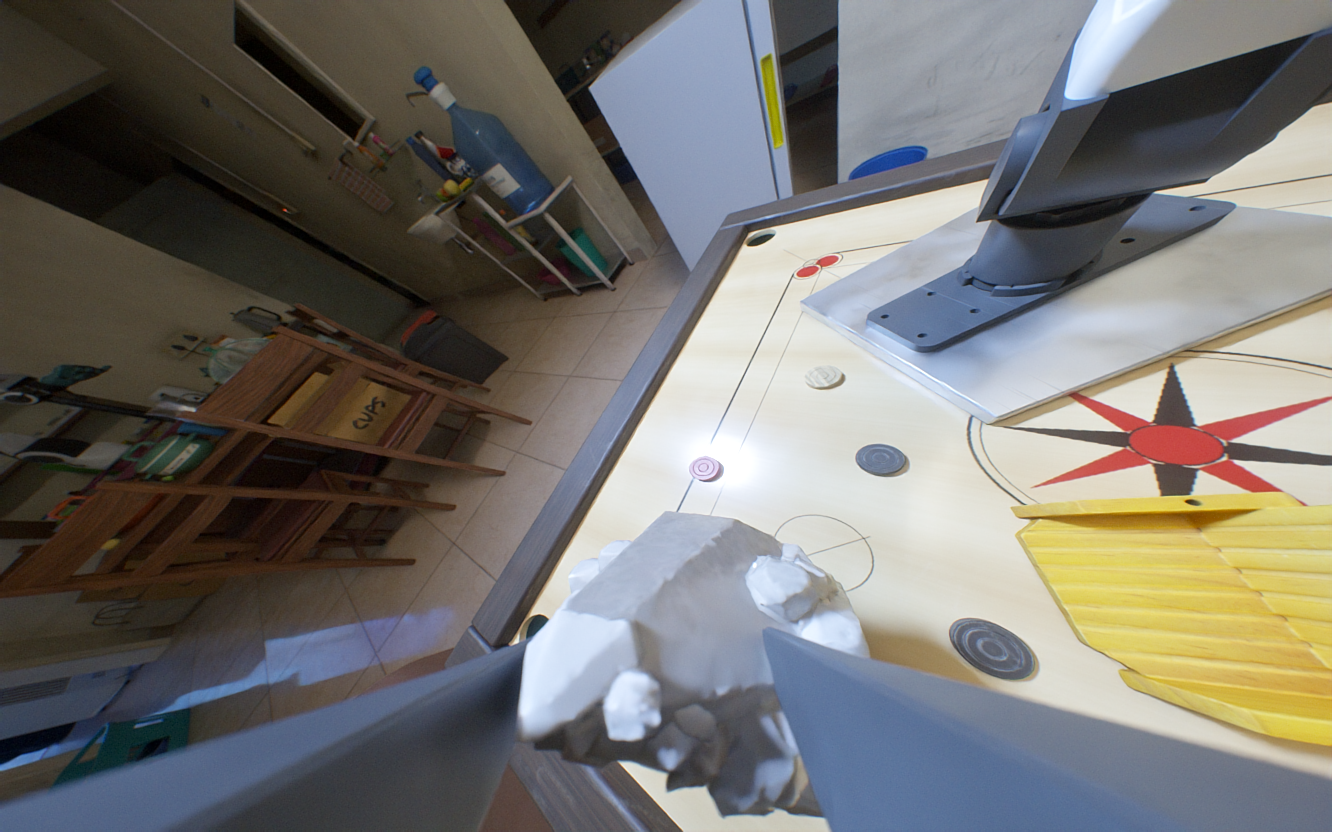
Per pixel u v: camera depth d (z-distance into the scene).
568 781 0.194
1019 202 0.153
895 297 0.267
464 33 1.094
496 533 1.291
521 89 1.214
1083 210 0.165
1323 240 0.167
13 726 1.912
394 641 1.237
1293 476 0.143
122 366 2.009
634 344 1.540
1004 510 0.181
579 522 0.315
